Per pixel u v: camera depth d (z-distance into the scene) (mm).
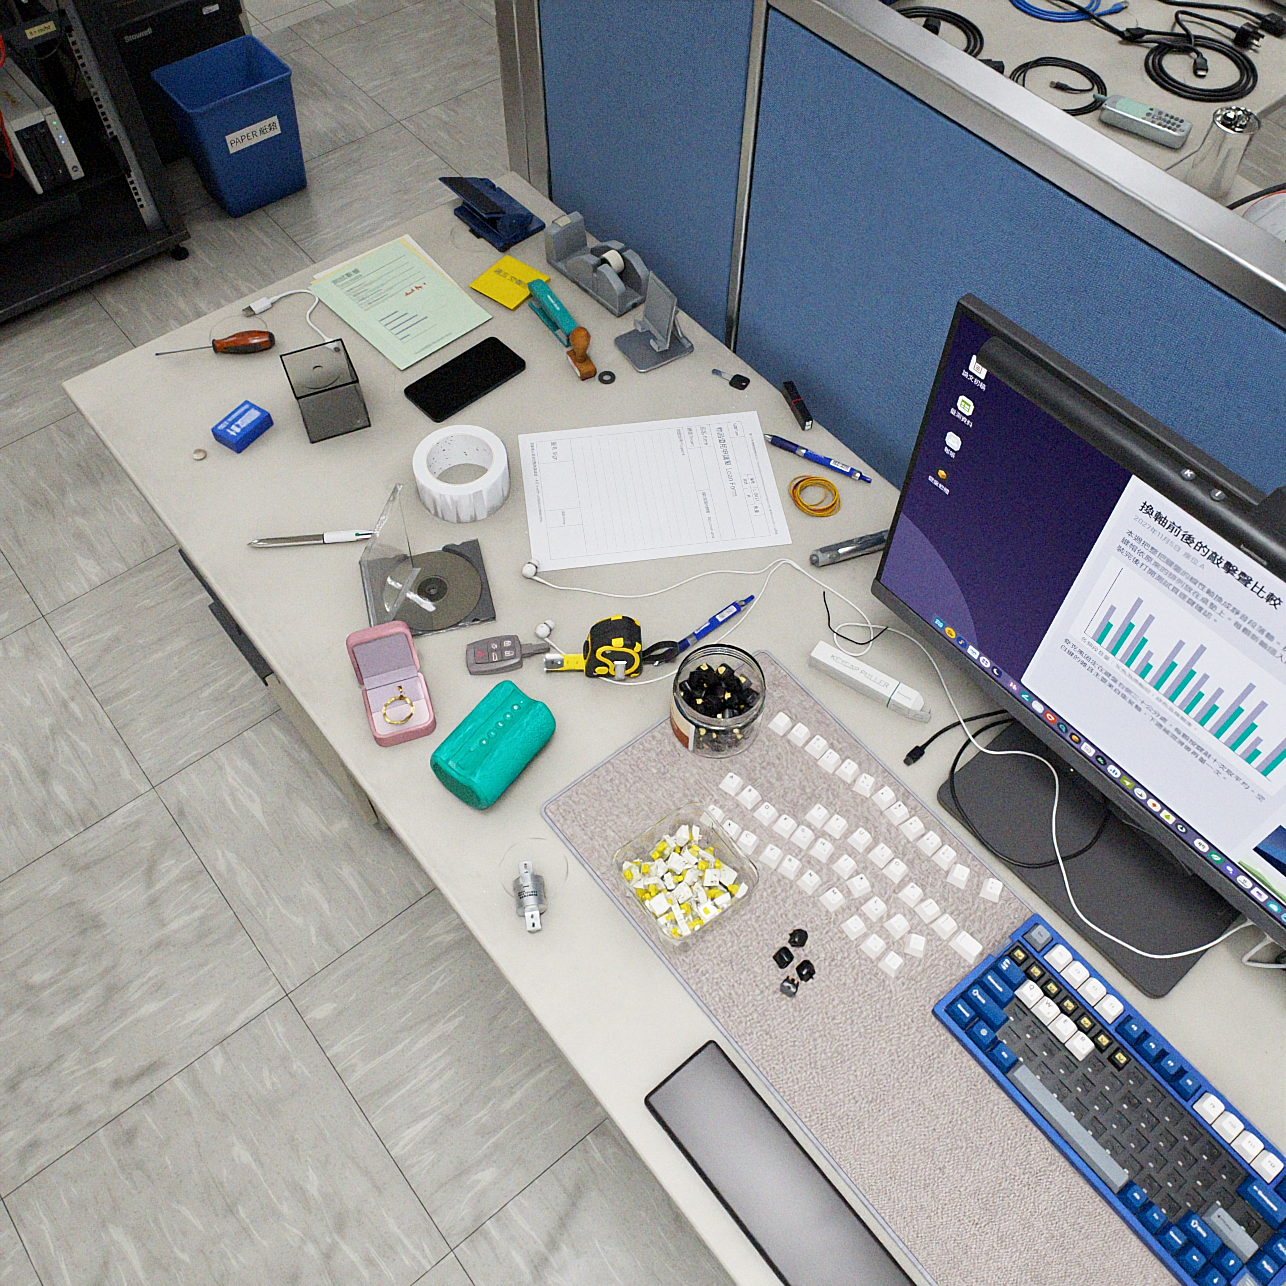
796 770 1167
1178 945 1065
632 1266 1580
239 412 1401
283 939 1822
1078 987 1027
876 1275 910
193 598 2174
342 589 1285
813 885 1090
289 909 1848
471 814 1140
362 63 3140
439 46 3189
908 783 1164
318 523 1336
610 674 1217
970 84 1031
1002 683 1066
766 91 1229
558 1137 1669
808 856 1117
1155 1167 958
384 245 1602
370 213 2795
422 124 2993
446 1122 1678
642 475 1381
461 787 1107
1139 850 1115
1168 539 815
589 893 1097
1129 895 1090
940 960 1063
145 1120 1674
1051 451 856
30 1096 1690
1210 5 1959
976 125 1035
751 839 1115
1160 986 1044
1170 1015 1042
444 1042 1739
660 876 1084
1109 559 871
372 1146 1659
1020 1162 971
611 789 1153
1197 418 1019
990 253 1105
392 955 1810
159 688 2067
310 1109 1685
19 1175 1633
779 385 1506
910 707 1189
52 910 1842
